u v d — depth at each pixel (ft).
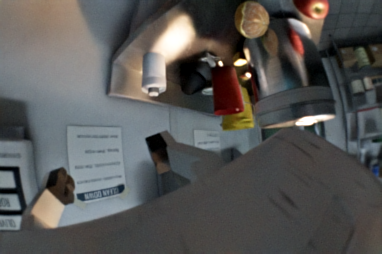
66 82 0.886
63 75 0.860
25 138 0.577
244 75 1.605
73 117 0.932
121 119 1.306
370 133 2.472
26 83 0.584
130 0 1.439
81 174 0.908
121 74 1.254
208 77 1.750
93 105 1.088
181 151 0.215
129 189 1.235
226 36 0.958
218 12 0.709
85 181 0.923
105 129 1.147
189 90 1.476
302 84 0.587
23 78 0.555
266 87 0.782
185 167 0.229
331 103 0.530
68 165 0.846
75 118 0.946
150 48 1.068
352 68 3.053
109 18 1.205
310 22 0.592
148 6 1.720
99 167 1.048
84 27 0.977
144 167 1.440
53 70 0.780
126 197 1.208
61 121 0.845
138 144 1.426
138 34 0.893
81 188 0.880
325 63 4.148
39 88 0.687
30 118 0.624
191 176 0.193
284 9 0.570
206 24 0.829
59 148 0.807
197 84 1.455
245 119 2.018
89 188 0.936
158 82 1.103
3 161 0.274
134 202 1.263
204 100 2.444
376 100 2.119
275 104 0.725
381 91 1.779
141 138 1.466
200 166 0.183
